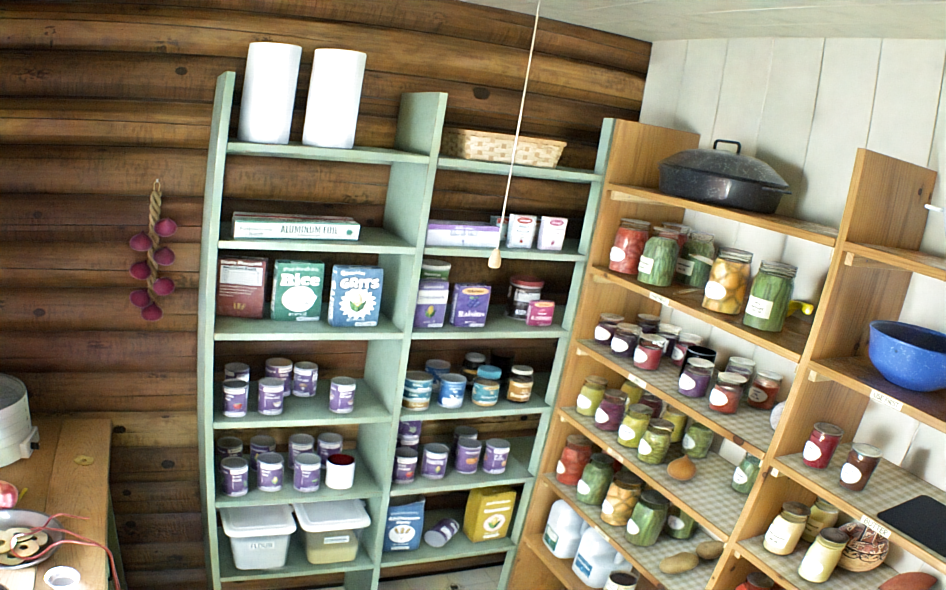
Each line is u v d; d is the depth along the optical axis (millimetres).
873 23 1255
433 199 2100
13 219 1644
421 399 2013
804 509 1383
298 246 1683
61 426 1850
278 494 1954
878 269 1289
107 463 1697
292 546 2188
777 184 1533
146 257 1839
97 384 1907
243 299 1816
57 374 1863
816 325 1281
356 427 2290
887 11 1126
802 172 1645
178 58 1686
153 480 2098
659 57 2130
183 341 1967
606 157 1917
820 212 1597
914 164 1229
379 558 2158
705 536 1917
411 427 2193
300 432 2217
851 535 1315
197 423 2073
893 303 1356
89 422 1901
